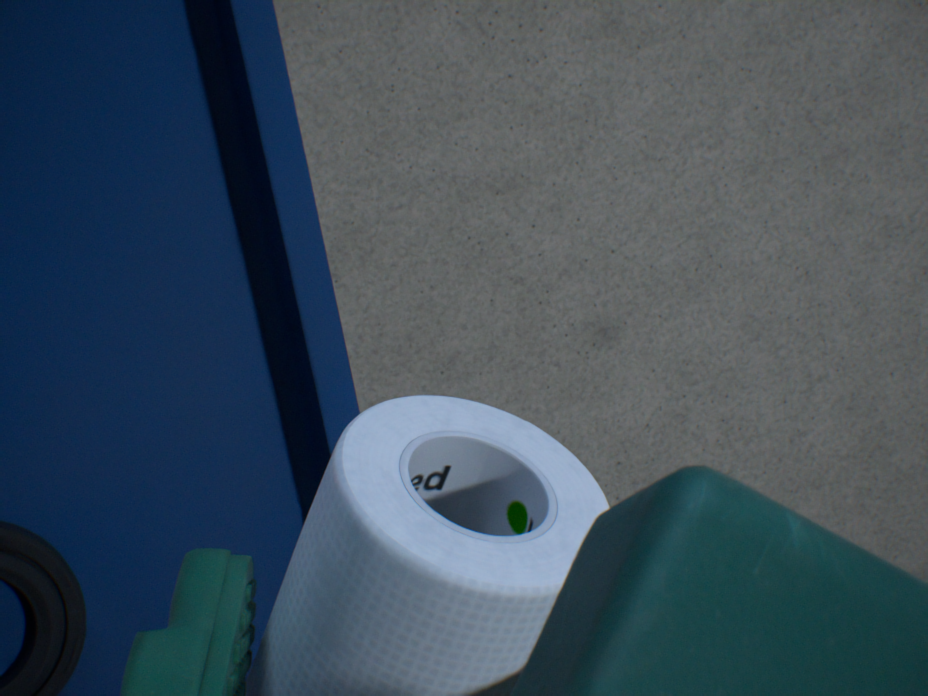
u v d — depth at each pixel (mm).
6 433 533
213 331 550
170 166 530
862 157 1627
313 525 271
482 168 1473
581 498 277
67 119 513
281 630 279
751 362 1644
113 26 511
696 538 121
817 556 122
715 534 121
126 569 562
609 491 1622
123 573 562
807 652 121
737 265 1606
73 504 548
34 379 532
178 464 559
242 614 270
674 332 1599
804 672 120
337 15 1383
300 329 542
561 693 120
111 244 529
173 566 568
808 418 1691
